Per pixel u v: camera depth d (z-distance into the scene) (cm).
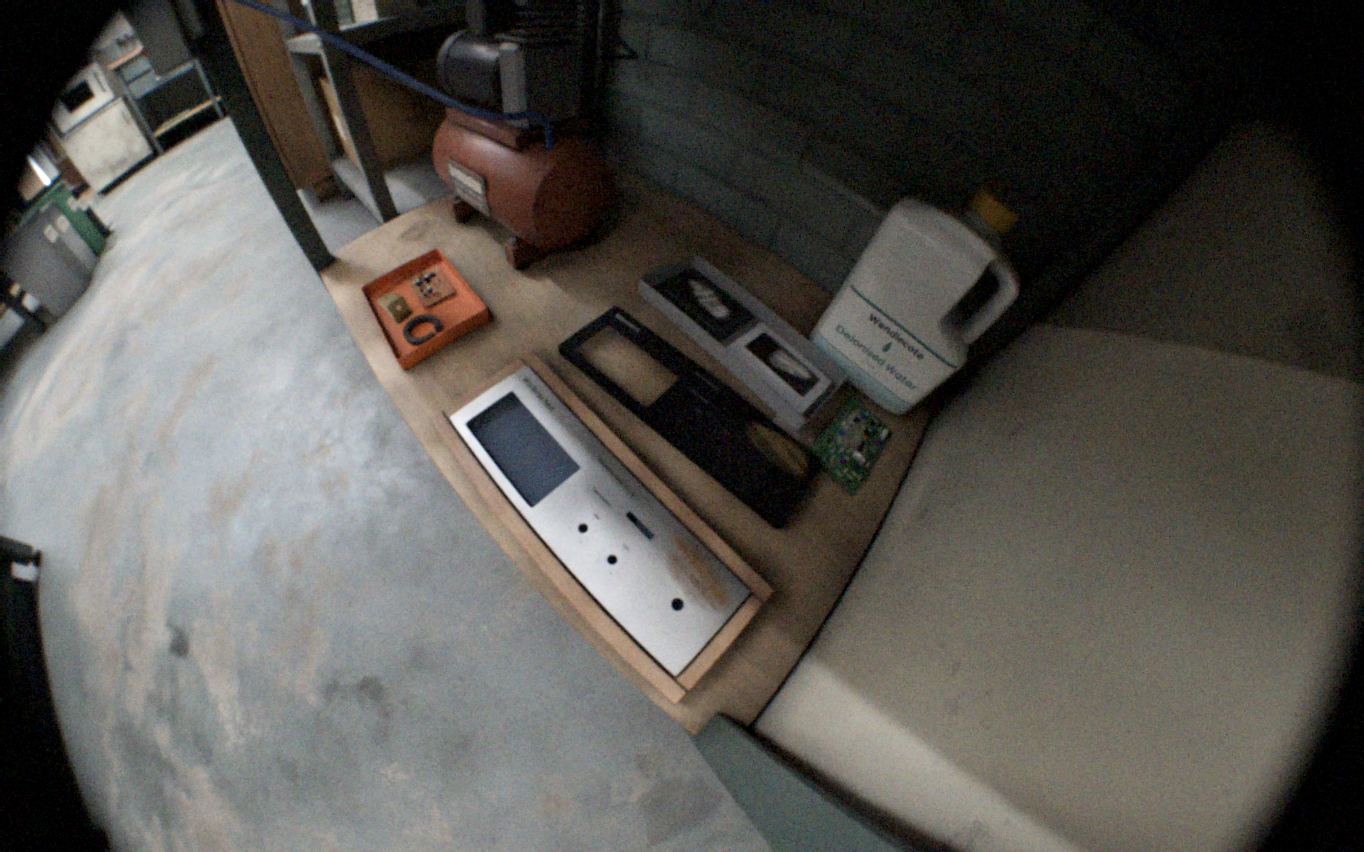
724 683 27.7
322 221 67.2
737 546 33.3
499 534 29.9
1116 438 13.3
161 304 46.3
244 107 16.7
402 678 34.7
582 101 52.4
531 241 39.5
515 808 30.6
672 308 42.4
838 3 24.8
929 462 37.6
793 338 45.0
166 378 40.1
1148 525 9.0
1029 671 10.7
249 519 36.7
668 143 54.8
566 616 28.0
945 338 32.7
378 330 36.4
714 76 41.1
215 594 30.4
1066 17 12.0
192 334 45.8
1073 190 23.0
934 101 27.4
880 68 28.3
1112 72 12.5
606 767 35.2
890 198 39.3
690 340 43.2
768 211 53.2
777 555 33.5
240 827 17.0
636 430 36.7
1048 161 23.2
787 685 28.4
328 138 56.0
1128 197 16.9
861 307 36.6
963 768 9.9
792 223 52.1
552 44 23.5
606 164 36.9
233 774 20.4
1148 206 15.8
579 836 30.4
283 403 45.7
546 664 39.6
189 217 62.3
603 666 40.8
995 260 27.0
